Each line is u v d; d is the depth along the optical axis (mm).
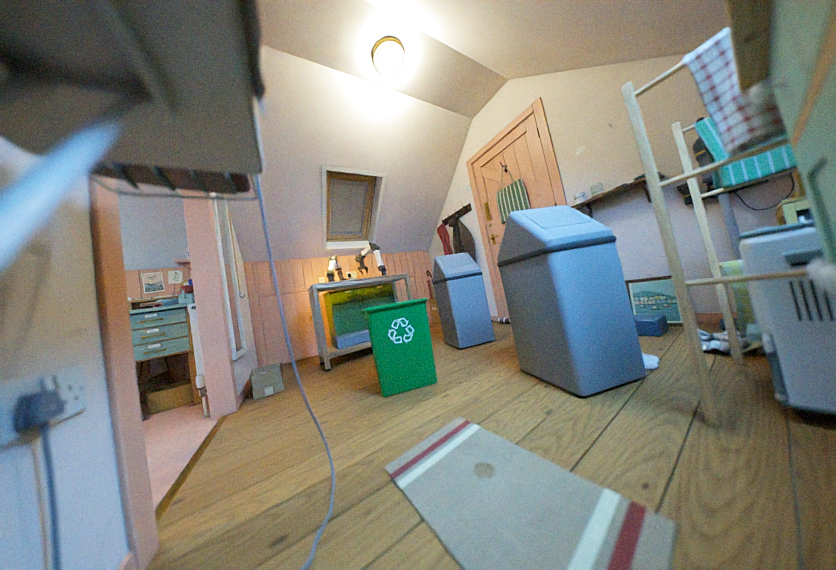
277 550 474
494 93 2283
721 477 446
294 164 2063
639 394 776
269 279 2523
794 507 367
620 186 1468
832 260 367
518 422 758
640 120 623
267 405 1338
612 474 505
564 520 426
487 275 2717
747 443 506
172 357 2038
